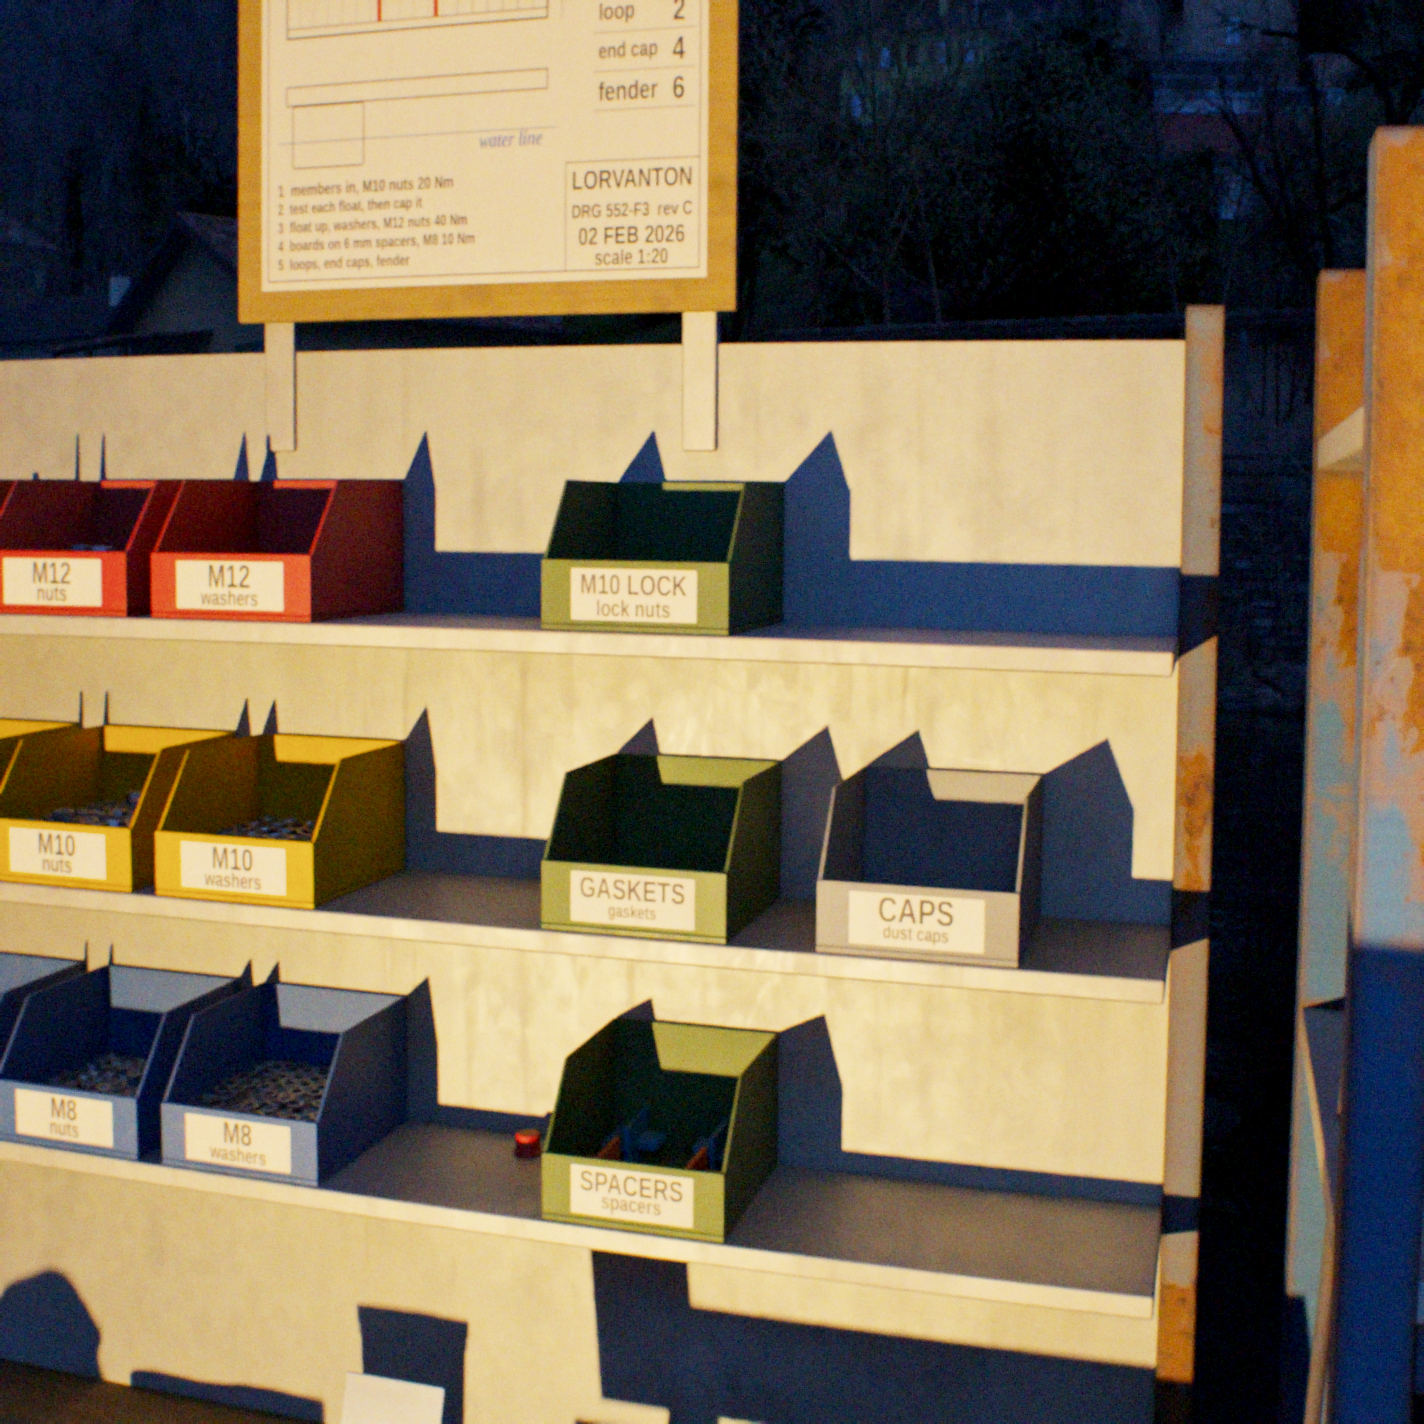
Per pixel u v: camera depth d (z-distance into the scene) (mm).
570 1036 1560
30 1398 1683
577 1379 1581
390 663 1585
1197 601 1370
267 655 1619
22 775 1555
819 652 1292
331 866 1455
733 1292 1534
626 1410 1570
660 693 1516
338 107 1543
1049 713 1426
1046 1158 1450
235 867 1444
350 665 1596
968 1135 1467
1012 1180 1459
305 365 1589
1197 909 1386
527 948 1372
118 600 1459
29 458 1677
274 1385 1670
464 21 1505
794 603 1478
